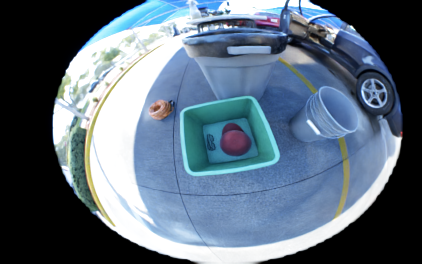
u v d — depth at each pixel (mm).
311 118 368
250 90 519
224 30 348
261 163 335
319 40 883
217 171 339
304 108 441
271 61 320
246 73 380
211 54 262
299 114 489
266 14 1585
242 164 394
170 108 778
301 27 564
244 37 178
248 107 540
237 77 404
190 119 529
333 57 672
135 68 1896
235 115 628
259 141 512
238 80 425
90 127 925
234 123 648
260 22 1770
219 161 573
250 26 2330
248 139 534
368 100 409
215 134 650
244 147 517
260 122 436
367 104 446
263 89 599
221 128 664
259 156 523
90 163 632
